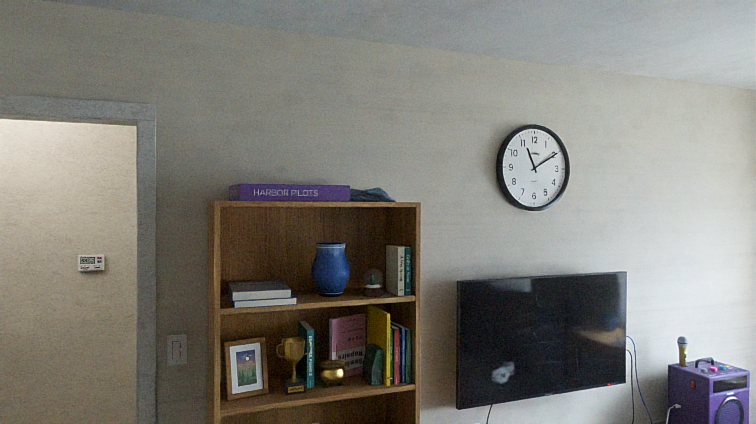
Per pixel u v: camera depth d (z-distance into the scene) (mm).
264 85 2116
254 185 1821
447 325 2431
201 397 2038
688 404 2714
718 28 2095
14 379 3019
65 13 1859
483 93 2490
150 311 1954
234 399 1877
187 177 2013
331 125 2219
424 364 2389
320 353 2202
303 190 1890
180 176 2003
